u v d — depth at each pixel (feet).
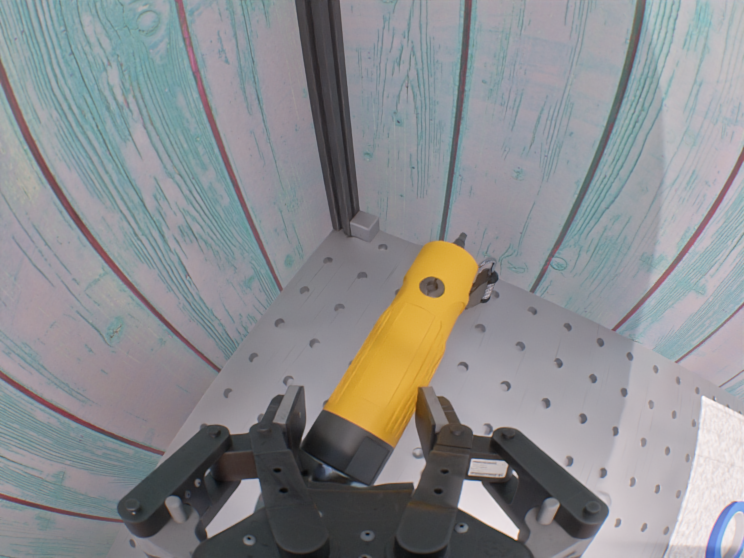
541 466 0.282
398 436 0.477
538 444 0.962
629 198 0.763
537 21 0.549
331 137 1.092
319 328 1.254
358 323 1.262
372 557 0.188
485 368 1.138
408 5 0.673
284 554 0.168
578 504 0.213
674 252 0.763
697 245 0.682
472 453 0.346
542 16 0.530
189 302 0.900
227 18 0.562
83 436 0.584
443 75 0.814
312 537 0.180
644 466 0.829
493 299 1.297
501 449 0.329
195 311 0.937
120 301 0.658
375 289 1.344
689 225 0.666
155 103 0.537
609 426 0.956
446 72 0.802
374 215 1.466
